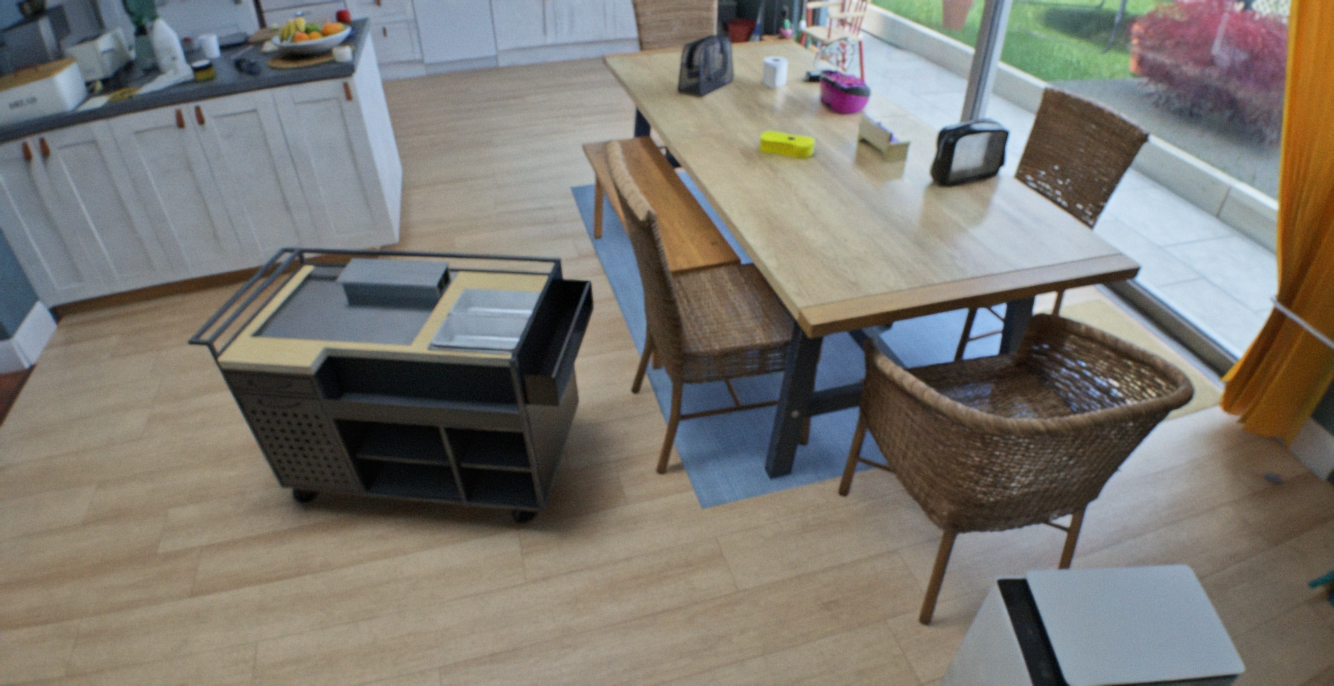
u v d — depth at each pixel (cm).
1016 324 210.8
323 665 171.4
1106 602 131.4
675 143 240.5
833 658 173.4
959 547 198.9
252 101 264.0
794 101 274.4
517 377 165.5
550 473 201.9
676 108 268.4
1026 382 189.4
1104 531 201.8
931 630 178.8
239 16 390.5
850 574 192.5
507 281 199.5
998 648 135.0
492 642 177.4
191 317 293.3
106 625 177.2
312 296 194.4
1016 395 185.6
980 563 194.5
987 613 140.9
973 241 186.4
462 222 355.9
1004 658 132.1
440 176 401.0
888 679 168.8
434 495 202.1
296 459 194.9
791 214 198.7
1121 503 209.9
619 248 332.7
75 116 243.3
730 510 210.2
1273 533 198.3
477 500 199.2
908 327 281.5
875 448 229.2
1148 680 118.4
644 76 301.1
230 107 262.7
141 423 240.8
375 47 531.8
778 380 256.3
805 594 187.8
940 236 188.4
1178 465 221.6
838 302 163.8
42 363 269.4
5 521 203.8
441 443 198.4
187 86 256.3
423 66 556.7
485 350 173.2
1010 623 130.9
